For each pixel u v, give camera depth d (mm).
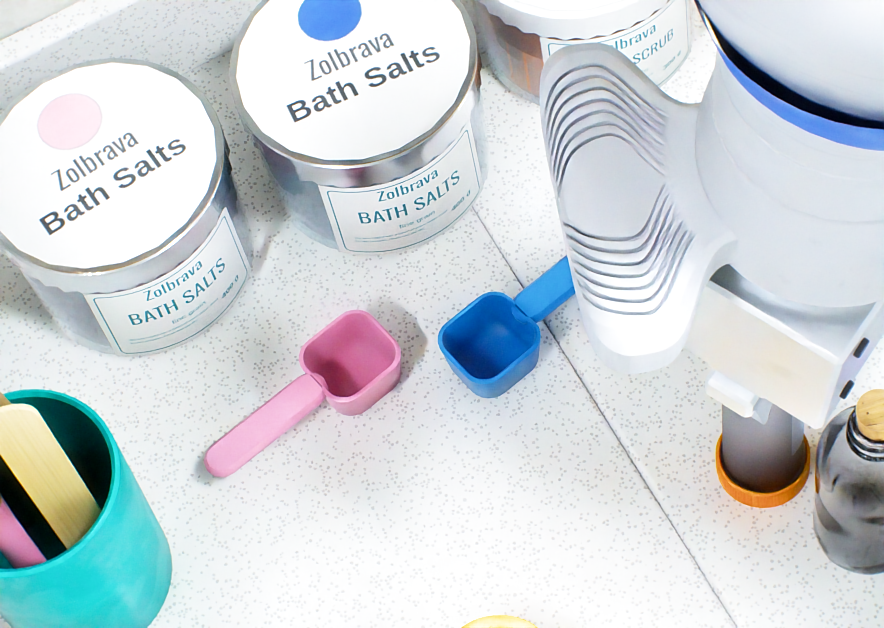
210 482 880
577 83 617
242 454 859
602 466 863
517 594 843
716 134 580
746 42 480
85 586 796
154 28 937
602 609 836
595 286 598
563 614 837
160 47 948
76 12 918
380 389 875
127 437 894
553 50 896
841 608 825
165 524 874
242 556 864
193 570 864
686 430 865
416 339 898
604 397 876
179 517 875
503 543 853
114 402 902
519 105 942
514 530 855
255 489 876
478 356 889
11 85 922
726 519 847
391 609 847
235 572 861
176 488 881
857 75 457
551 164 620
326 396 870
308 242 925
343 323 884
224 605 856
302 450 882
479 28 963
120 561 804
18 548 789
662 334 593
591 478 861
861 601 825
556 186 618
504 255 912
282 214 932
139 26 931
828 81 472
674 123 613
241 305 915
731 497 850
